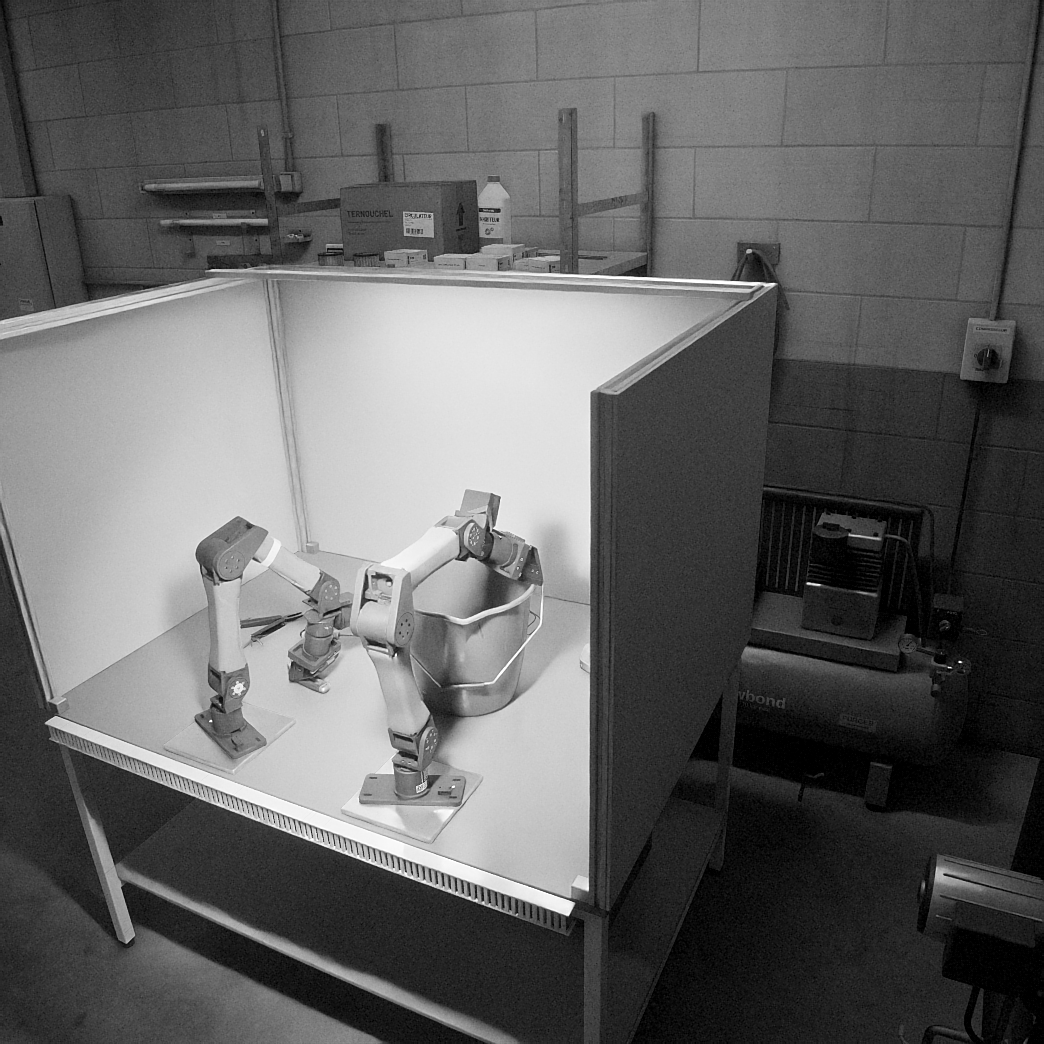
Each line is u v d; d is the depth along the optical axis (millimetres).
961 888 1210
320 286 2332
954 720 2429
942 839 2500
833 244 2526
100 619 2065
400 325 2268
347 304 2315
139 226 3632
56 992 2108
